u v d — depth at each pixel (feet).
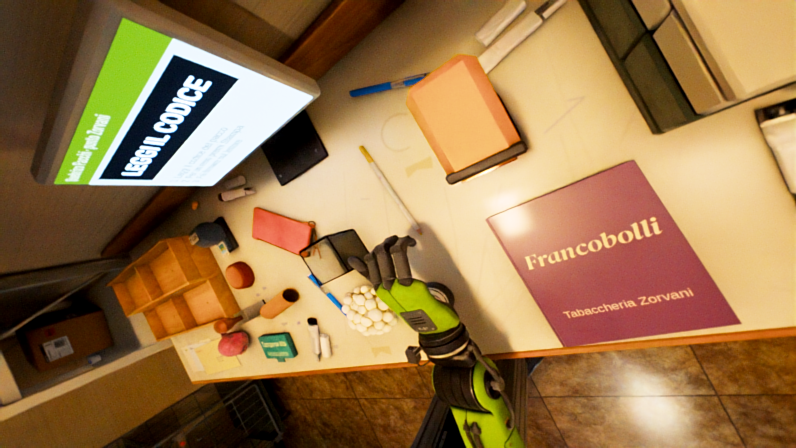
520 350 1.273
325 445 7.188
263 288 2.097
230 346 2.148
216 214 2.177
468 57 0.651
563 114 1.009
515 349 1.283
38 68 0.942
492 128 0.668
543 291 1.099
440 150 0.743
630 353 3.569
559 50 0.975
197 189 2.226
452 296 1.352
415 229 1.362
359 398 6.196
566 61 0.973
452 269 1.344
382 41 1.263
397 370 5.482
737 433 3.242
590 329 1.050
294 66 1.306
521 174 1.115
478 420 0.986
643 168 0.939
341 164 1.516
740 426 3.213
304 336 1.990
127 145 1.033
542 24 0.982
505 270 1.227
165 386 7.648
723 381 3.197
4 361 2.419
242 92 0.987
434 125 0.718
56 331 3.657
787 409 2.998
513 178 1.132
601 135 0.972
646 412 3.627
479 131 0.681
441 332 1.026
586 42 0.938
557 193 1.005
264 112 1.147
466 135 0.696
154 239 2.777
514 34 0.995
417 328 1.043
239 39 1.116
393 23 1.223
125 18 0.625
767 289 0.864
